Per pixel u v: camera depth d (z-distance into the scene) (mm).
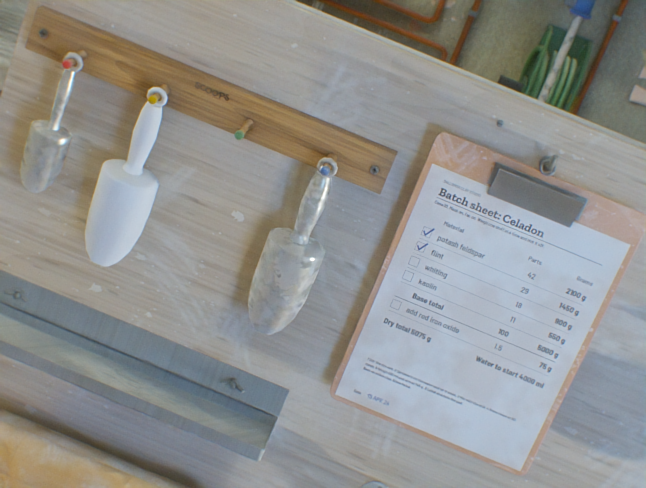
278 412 1587
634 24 3755
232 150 1501
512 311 1478
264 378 1578
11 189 1554
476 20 3816
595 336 1503
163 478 1587
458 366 1506
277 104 1467
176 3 1461
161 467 1633
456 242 1465
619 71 3800
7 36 3643
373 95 1459
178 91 1471
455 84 1442
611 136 1439
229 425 1563
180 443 1620
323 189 1440
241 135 1420
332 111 1471
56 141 1461
